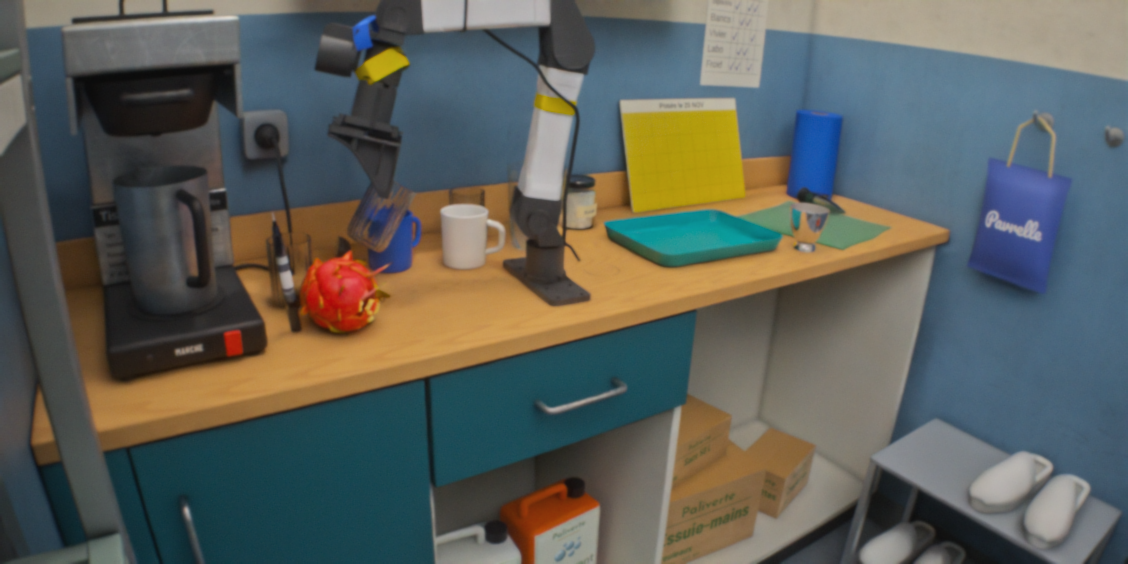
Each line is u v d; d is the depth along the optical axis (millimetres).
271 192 1209
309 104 1200
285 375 841
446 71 1328
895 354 1810
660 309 1133
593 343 1084
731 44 1719
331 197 1277
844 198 1874
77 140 991
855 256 1418
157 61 718
